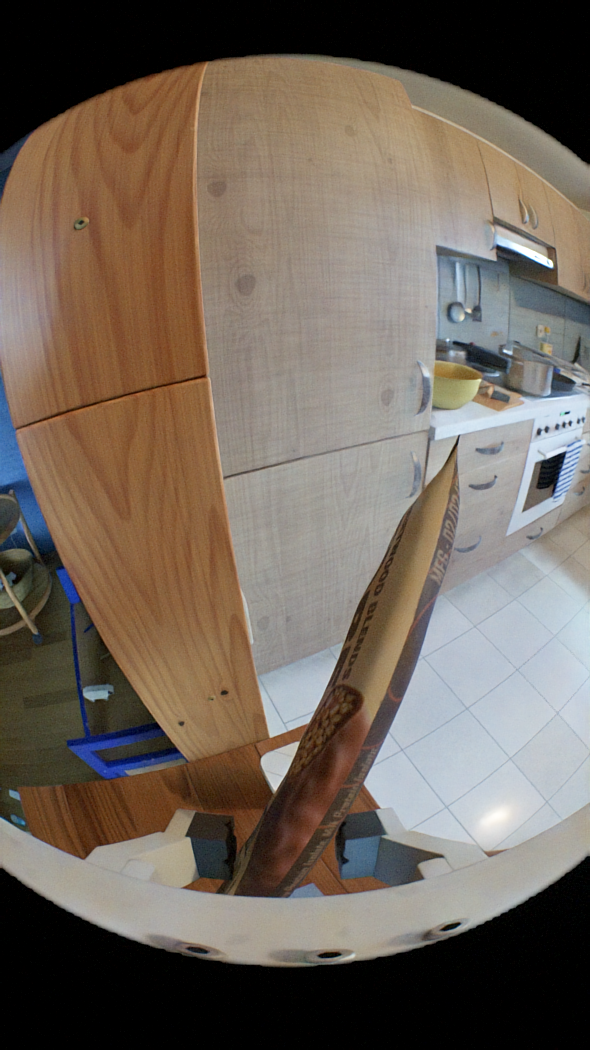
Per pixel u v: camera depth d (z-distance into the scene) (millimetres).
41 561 1775
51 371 157
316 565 1138
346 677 82
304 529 1047
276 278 683
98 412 180
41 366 153
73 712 1224
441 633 1529
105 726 920
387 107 450
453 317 1573
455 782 961
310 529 1056
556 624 1456
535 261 1330
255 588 1082
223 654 311
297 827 58
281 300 714
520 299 1706
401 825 65
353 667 81
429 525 91
